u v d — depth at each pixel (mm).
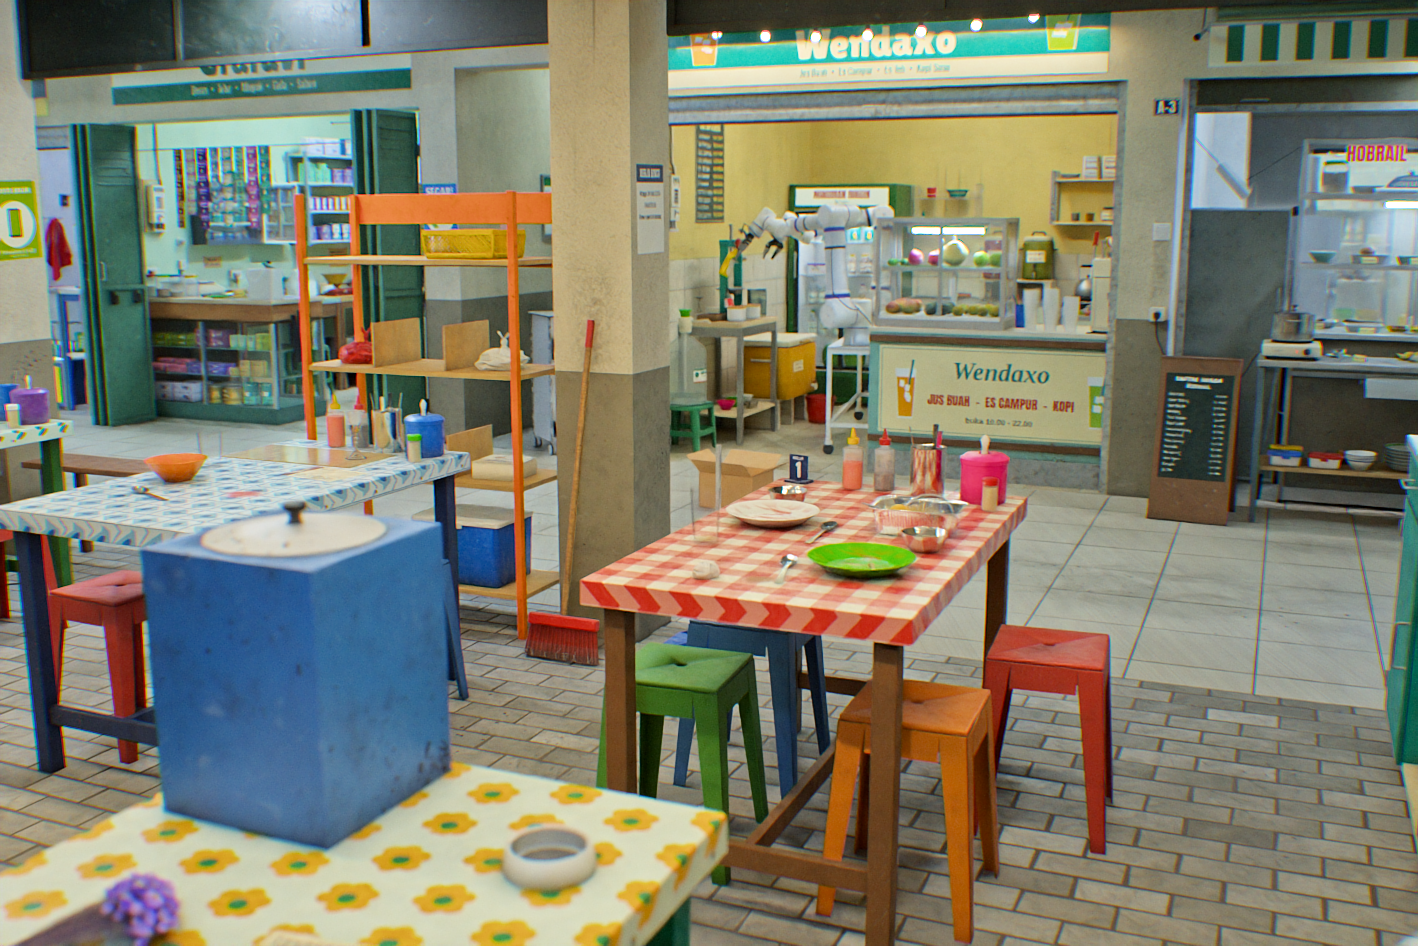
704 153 8990
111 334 9475
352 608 1585
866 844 3166
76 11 5565
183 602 1599
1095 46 6846
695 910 2899
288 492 3642
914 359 7643
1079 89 6954
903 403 7713
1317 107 6546
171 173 10349
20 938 1373
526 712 4064
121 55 5506
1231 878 3021
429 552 1723
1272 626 4891
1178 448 6591
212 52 5314
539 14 4712
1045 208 10292
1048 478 7442
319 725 1545
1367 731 3883
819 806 3412
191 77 9208
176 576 1596
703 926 2833
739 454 7127
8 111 5716
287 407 9746
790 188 10486
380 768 1658
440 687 1769
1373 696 4163
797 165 10694
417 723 1726
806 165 10890
